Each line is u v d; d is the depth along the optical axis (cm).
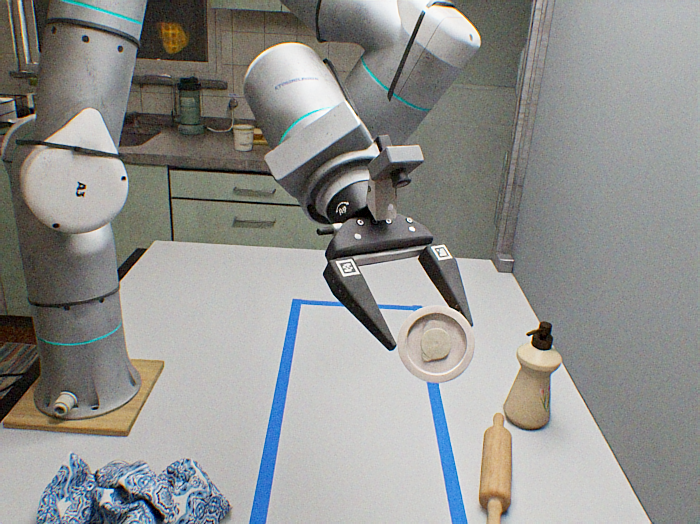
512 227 148.9
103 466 80.4
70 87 67.0
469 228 295.6
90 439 85.1
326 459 84.6
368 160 57.9
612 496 80.9
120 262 256.8
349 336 116.4
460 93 269.5
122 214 247.9
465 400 99.5
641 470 80.5
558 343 114.9
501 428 86.7
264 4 236.9
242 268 142.5
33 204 67.7
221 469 81.5
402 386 102.1
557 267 118.0
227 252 150.8
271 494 77.9
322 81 61.2
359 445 87.7
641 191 85.4
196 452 84.2
